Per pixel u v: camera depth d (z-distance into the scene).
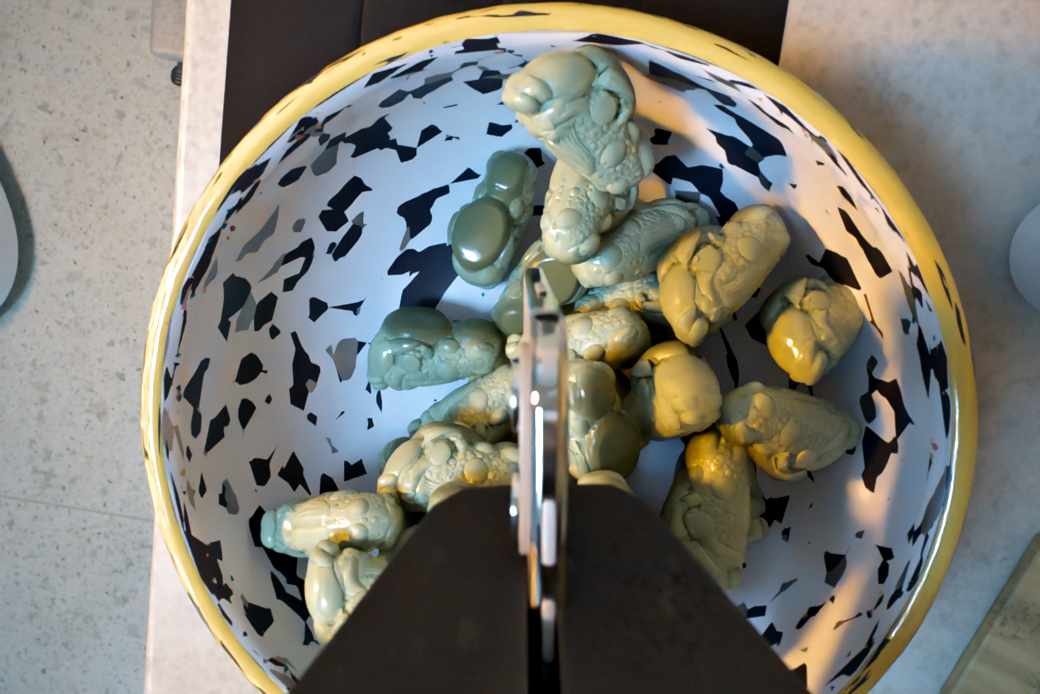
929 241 0.241
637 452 0.283
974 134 0.310
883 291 0.267
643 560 0.123
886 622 0.260
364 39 0.325
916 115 0.311
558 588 0.113
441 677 0.103
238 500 0.303
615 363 0.289
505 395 0.314
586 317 0.294
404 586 0.119
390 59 0.247
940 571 0.254
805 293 0.282
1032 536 0.329
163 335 0.266
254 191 0.264
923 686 0.341
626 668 0.104
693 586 0.117
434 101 0.281
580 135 0.239
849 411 0.299
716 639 0.108
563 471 0.111
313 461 0.331
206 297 0.274
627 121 0.247
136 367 1.310
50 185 1.282
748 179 0.291
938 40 0.307
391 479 0.290
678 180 0.307
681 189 0.309
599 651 0.107
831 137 0.239
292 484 0.324
